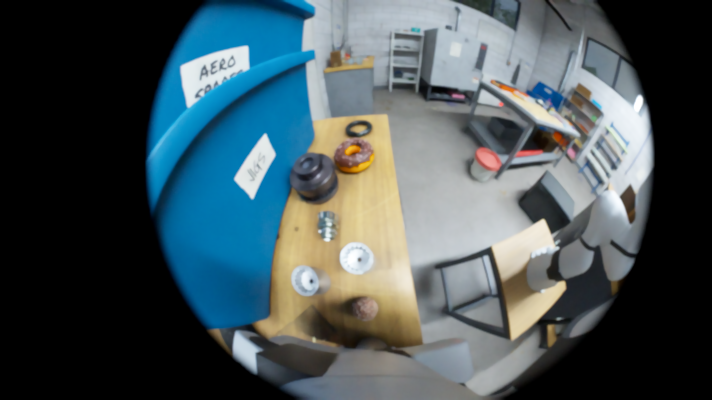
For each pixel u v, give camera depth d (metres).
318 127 0.461
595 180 1.280
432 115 2.503
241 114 0.108
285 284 0.139
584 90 1.164
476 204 1.281
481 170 1.398
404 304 0.153
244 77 0.083
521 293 0.226
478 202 1.297
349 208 0.267
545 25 1.484
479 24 2.174
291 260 0.174
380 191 0.300
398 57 2.882
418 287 0.775
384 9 1.947
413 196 1.325
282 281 0.140
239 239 0.094
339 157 0.308
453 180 1.484
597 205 0.101
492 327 0.220
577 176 1.683
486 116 2.822
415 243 1.019
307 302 0.129
